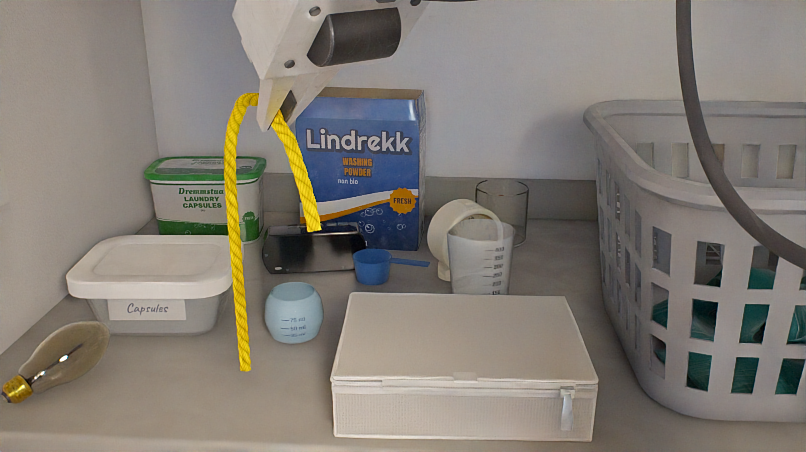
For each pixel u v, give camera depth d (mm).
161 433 718
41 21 921
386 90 1155
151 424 731
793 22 1164
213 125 1280
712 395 721
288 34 383
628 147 737
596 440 712
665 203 658
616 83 1214
